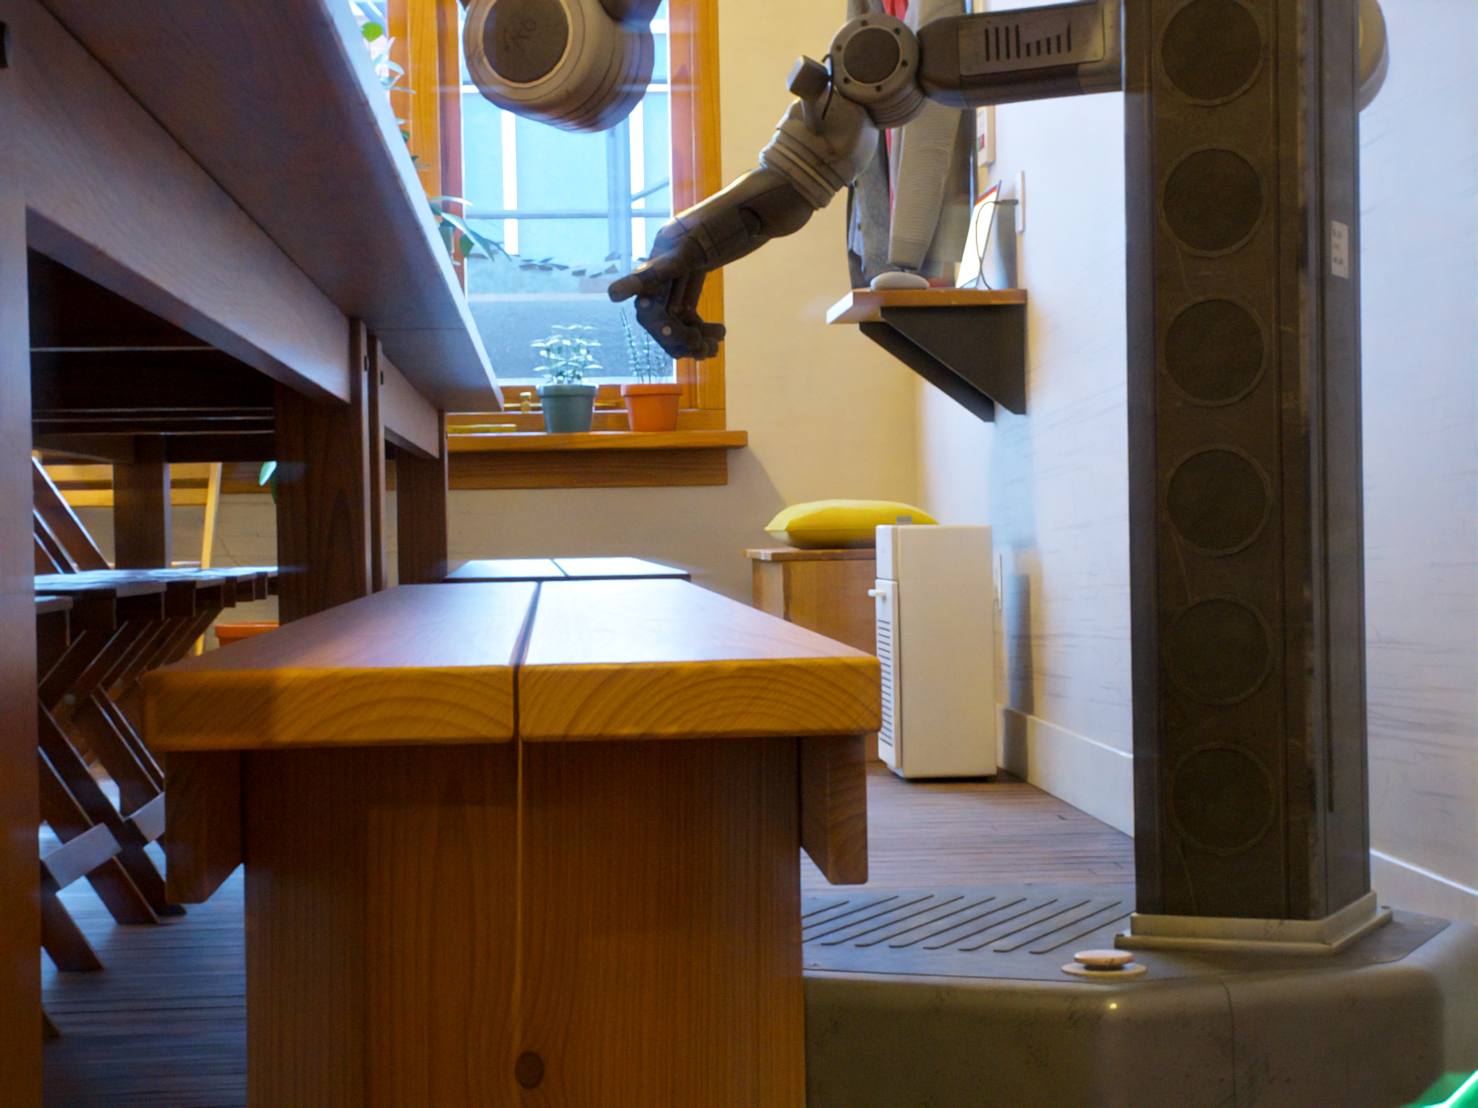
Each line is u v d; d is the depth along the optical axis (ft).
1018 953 5.990
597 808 4.747
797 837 4.769
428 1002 4.734
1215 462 5.983
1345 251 6.197
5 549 3.675
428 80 25.372
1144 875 6.054
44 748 13.608
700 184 25.522
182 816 4.252
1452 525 10.422
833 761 4.307
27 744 3.801
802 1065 4.774
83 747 17.073
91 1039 10.302
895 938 6.234
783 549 23.141
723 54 25.521
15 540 3.743
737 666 4.101
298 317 8.454
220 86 5.116
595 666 4.090
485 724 4.080
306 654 4.535
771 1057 4.768
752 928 4.764
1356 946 6.027
